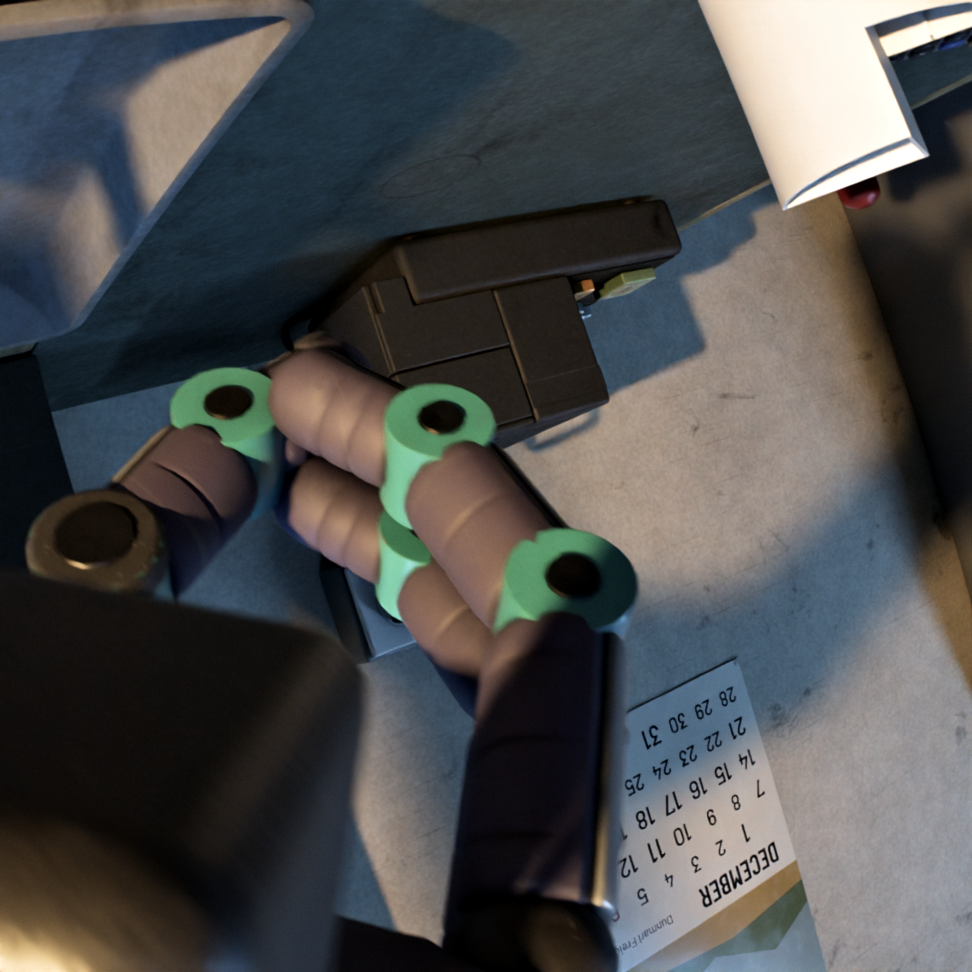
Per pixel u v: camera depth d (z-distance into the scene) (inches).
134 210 17.70
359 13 16.61
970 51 27.69
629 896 46.53
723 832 49.78
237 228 25.39
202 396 5.98
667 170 32.60
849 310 61.13
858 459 59.15
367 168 24.30
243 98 14.29
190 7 11.36
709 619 51.56
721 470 53.59
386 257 30.95
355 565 6.21
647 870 47.25
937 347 59.94
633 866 46.91
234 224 25.03
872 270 62.08
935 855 57.54
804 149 16.71
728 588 52.51
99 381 35.71
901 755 57.16
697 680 50.46
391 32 17.70
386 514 6.11
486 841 4.11
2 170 17.13
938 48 24.92
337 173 23.97
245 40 13.48
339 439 5.64
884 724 56.79
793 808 52.39
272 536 41.34
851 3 15.39
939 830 58.01
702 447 53.21
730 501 53.54
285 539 41.59
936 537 61.75
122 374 35.93
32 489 28.70
